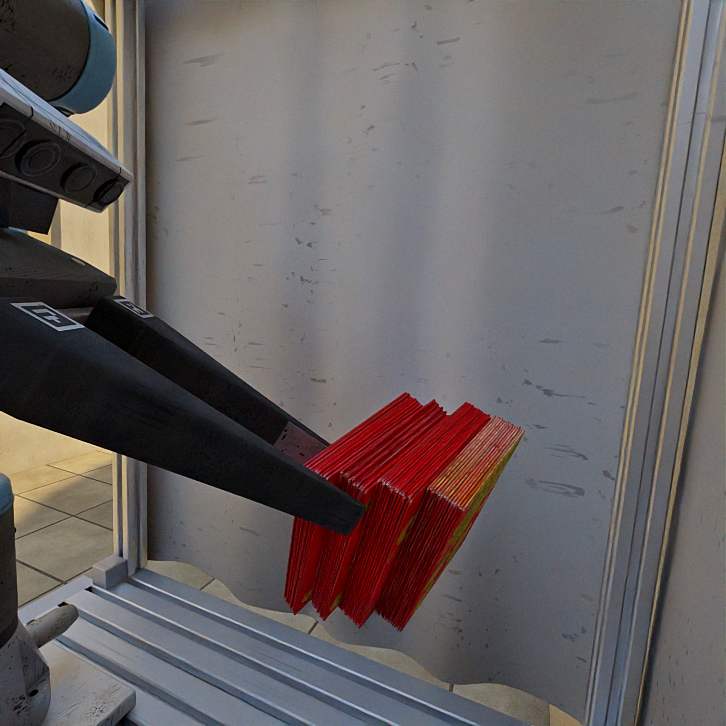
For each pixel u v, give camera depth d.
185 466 0.141
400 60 0.381
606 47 0.331
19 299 0.127
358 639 0.451
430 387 0.407
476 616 0.402
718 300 0.270
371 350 0.415
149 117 0.513
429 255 0.397
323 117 0.426
